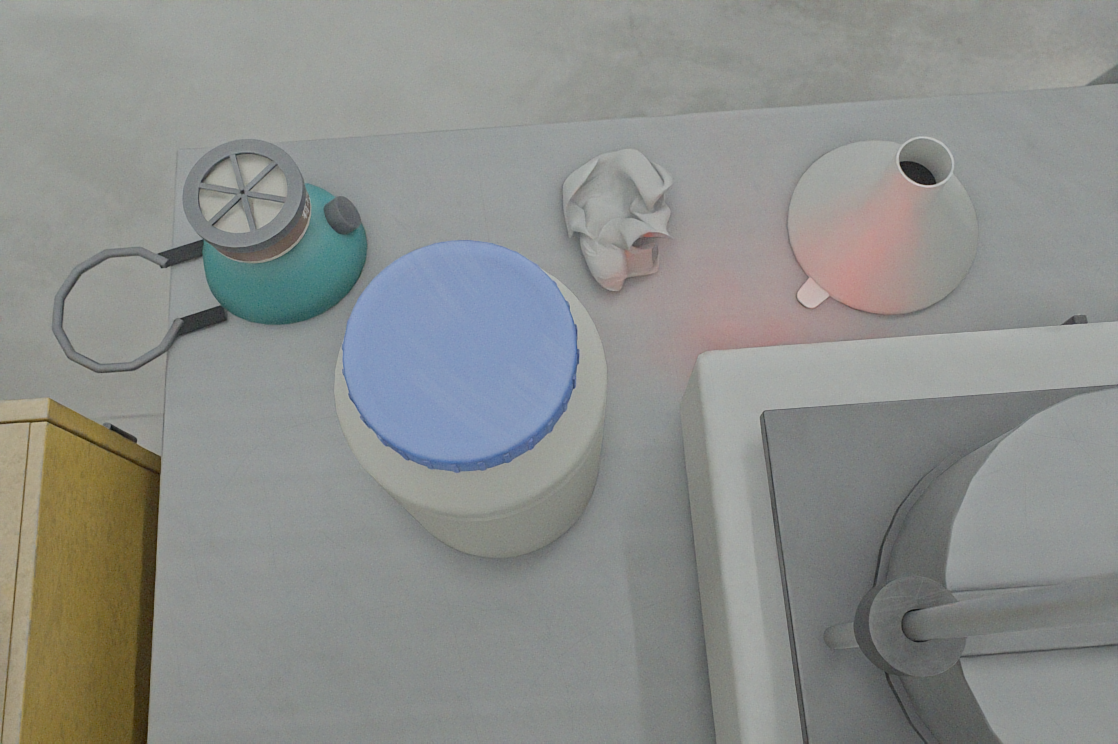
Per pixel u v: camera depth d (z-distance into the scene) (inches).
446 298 19.59
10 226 68.45
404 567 28.24
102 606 29.17
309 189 30.00
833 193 29.85
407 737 26.90
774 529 22.26
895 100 32.56
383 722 27.02
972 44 71.94
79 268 30.77
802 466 22.20
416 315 19.49
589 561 28.24
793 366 24.13
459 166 32.01
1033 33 72.16
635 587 28.01
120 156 69.97
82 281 67.17
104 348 65.73
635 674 27.32
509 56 72.06
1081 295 30.47
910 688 20.14
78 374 65.22
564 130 32.36
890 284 29.58
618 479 28.93
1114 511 17.79
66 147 70.23
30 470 26.38
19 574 25.57
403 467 20.04
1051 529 17.71
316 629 27.76
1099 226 31.15
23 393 64.87
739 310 30.44
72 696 27.07
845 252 29.58
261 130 70.47
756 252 31.01
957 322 30.25
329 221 29.37
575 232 31.28
